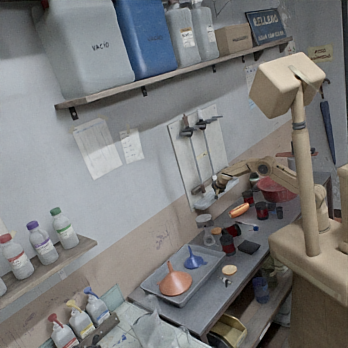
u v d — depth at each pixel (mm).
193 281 1405
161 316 1294
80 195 1231
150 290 1425
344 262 1078
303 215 1094
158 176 1534
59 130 1146
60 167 1161
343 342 1256
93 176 1260
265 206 1712
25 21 1031
